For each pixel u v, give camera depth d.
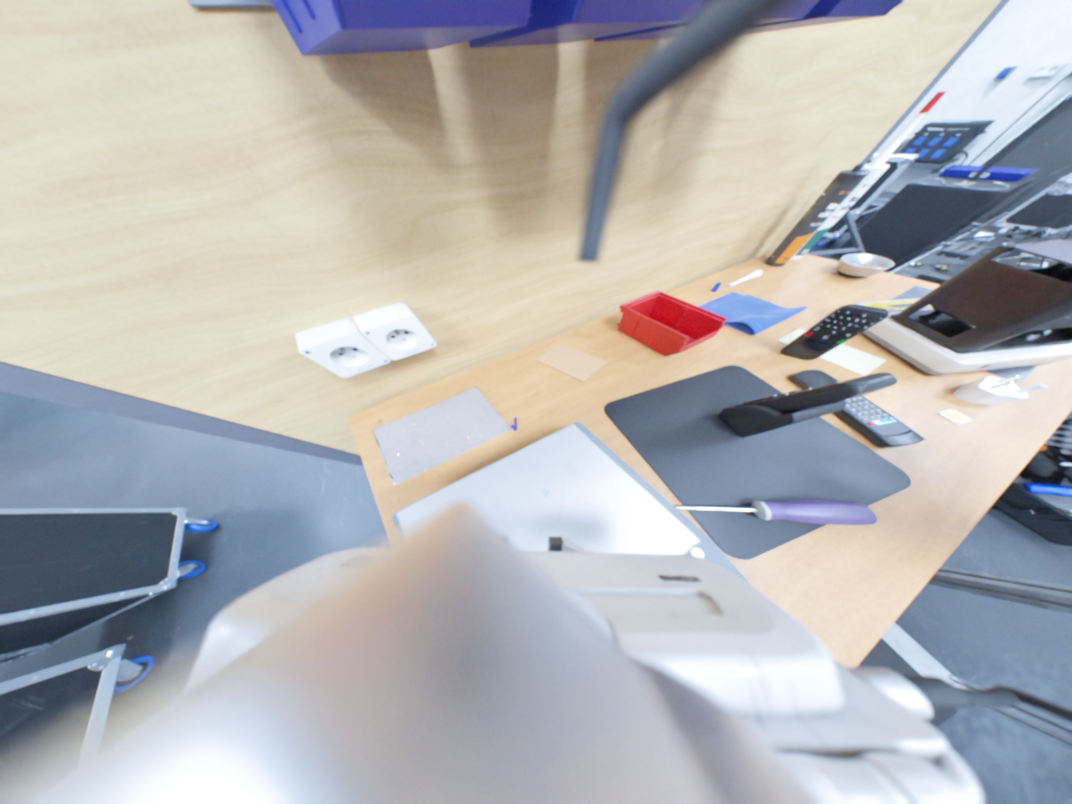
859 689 0.069
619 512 0.227
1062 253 0.302
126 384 0.263
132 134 0.160
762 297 0.578
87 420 1.626
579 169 0.306
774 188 0.519
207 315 0.249
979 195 1.647
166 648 0.880
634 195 0.372
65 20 0.128
